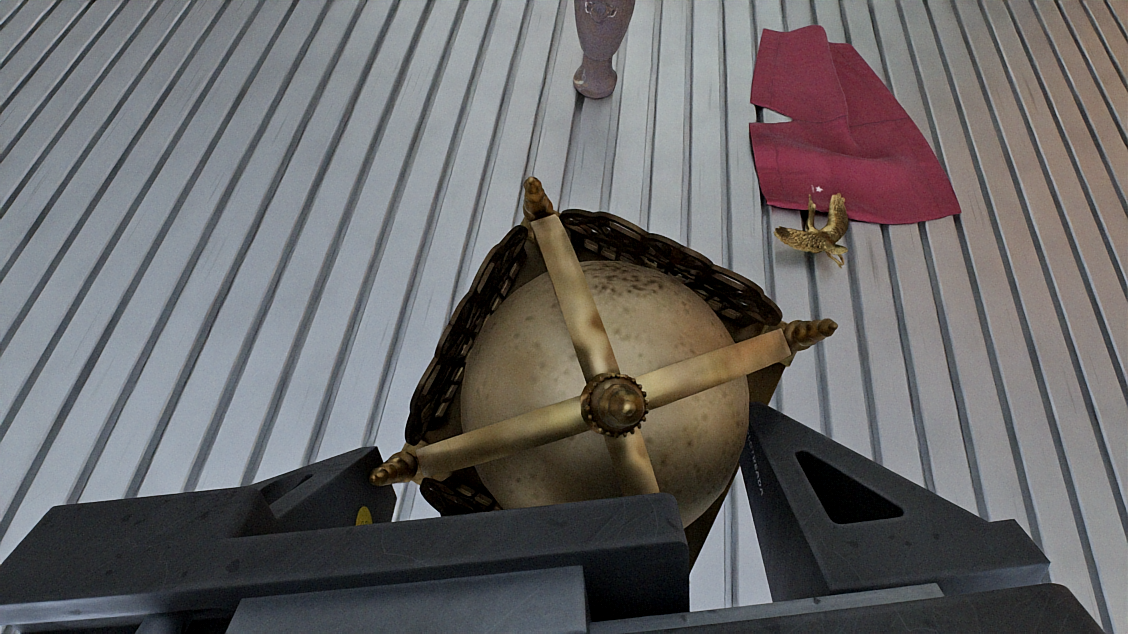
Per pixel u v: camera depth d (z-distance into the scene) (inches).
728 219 23.14
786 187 23.62
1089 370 20.40
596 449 3.79
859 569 3.37
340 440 17.80
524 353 4.05
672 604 2.78
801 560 3.74
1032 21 30.55
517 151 23.88
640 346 3.91
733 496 17.89
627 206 22.80
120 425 17.63
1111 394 19.99
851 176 23.65
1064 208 24.13
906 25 29.78
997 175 24.80
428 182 22.85
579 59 26.83
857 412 19.16
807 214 23.36
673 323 4.08
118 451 17.25
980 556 3.33
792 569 3.95
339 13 27.56
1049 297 21.84
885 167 23.82
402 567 2.59
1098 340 21.04
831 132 25.05
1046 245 23.07
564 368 3.88
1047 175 25.23
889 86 27.61
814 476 4.30
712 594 16.29
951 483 18.17
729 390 4.15
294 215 21.75
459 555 2.61
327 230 21.50
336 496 4.08
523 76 26.07
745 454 4.89
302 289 20.25
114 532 2.97
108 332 19.35
